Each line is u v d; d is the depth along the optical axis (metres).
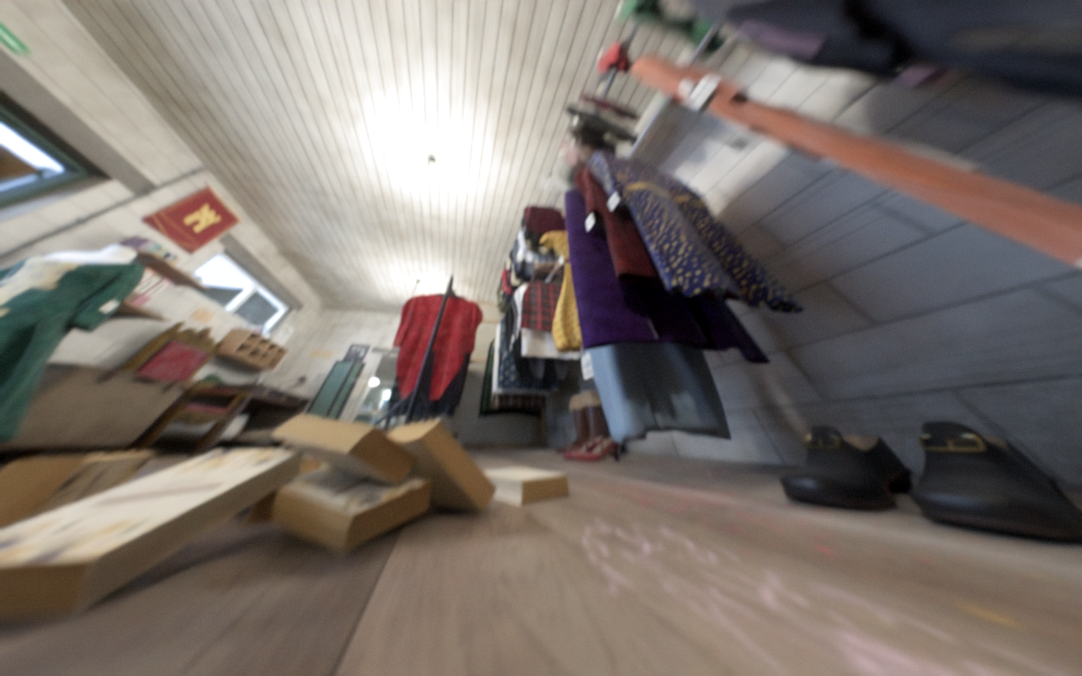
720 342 0.726
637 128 2.140
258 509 0.299
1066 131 0.498
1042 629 0.133
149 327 2.246
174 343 2.313
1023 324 0.501
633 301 0.711
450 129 2.166
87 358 1.912
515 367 1.952
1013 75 0.420
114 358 2.059
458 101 1.987
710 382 0.831
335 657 0.124
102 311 1.379
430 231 3.222
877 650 0.122
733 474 0.656
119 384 1.619
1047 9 0.265
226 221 2.704
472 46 1.710
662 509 0.361
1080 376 0.447
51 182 1.661
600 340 0.594
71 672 0.119
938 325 0.591
